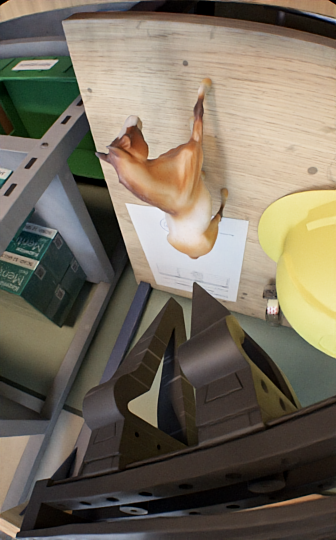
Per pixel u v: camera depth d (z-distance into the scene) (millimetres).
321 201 315
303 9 153
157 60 252
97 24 233
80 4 191
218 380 79
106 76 281
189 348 84
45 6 195
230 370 78
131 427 96
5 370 681
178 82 266
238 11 701
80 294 772
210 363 79
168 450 104
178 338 145
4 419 416
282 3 155
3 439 606
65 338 716
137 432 98
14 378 672
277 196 355
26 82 669
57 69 547
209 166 349
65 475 532
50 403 594
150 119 315
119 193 453
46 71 547
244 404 68
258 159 316
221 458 63
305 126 263
